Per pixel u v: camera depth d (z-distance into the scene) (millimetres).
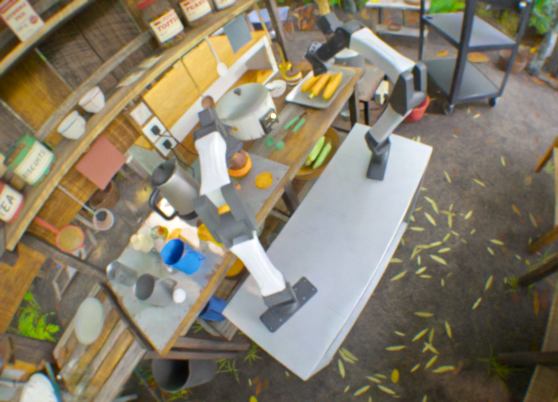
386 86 1609
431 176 1633
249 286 829
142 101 927
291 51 3182
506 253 1191
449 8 2246
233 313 793
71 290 2098
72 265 809
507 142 1548
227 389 1294
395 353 1156
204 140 582
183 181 906
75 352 791
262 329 739
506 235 1243
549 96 1600
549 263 828
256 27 3009
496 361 919
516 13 2459
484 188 1448
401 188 848
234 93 1028
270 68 1897
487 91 1633
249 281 839
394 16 2729
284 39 1319
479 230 1329
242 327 759
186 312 798
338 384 1159
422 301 1252
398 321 1242
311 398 1155
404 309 1265
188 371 1395
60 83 608
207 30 745
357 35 573
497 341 978
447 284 1248
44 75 555
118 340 774
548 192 1242
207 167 528
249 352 1343
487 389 871
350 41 599
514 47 1221
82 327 836
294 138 1079
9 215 495
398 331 1213
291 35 3507
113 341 778
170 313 812
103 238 2331
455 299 1188
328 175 972
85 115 701
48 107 605
